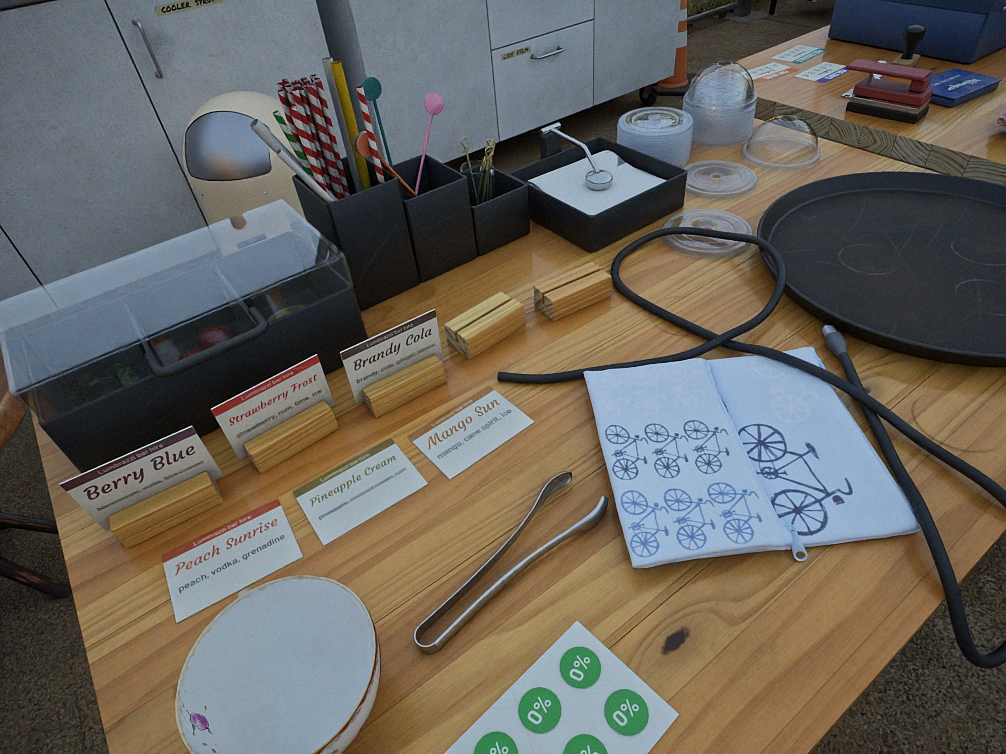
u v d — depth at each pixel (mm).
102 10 1565
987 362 502
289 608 363
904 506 411
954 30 989
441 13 2083
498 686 360
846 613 374
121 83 1663
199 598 416
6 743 1093
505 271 674
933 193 709
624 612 386
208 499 466
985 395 490
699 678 354
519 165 2630
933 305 566
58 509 483
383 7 1963
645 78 2784
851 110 902
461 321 576
